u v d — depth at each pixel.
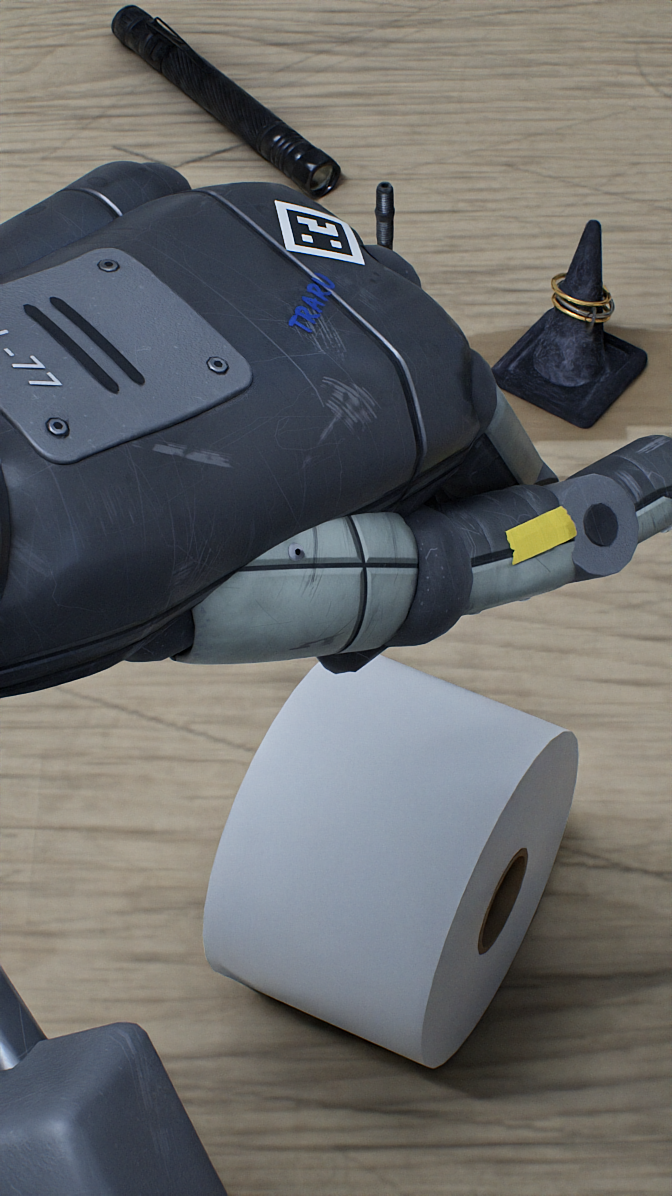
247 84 0.864
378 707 0.559
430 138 0.841
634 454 0.387
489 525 0.364
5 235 0.351
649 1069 0.593
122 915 0.627
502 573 0.364
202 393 0.323
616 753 0.660
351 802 0.543
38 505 0.303
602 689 0.675
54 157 0.838
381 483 0.341
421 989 0.538
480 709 0.566
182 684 0.679
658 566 0.705
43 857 0.639
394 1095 0.590
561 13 0.892
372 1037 0.562
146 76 0.868
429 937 0.534
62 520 0.303
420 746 0.550
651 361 0.763
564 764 0.583
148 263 0.340
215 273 0.343
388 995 0.543
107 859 0.639
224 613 0.330
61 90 0.864
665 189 0.821
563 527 0.370
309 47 0.879
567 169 0.828
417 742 0.551
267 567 0.331
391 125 0.846
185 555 0.317
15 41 0.886
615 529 0.377
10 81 0.869
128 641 0.319
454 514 0.363
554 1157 0.577
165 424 0.317
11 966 0.616
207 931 0.562
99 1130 0.220
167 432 0.318
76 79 0.868
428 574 0.354
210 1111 0.587
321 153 0.812
